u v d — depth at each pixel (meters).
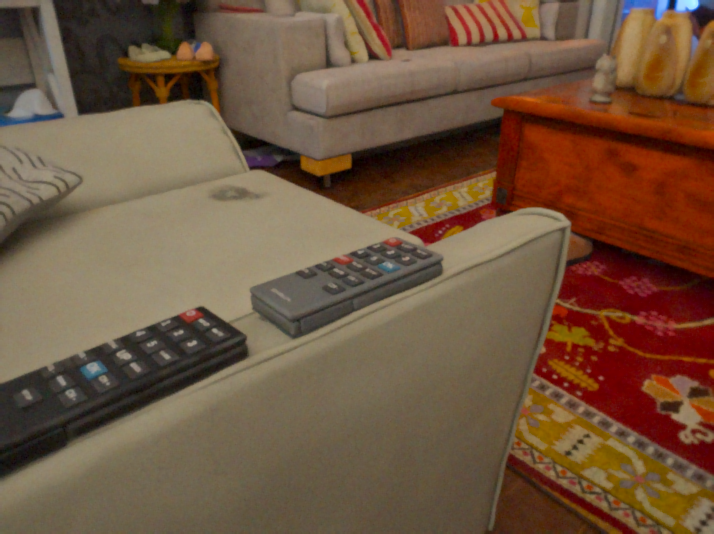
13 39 1.565
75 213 0.944
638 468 1.057
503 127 1.876
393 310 0.468
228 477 0.410
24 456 0.305
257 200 0.941
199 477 0.391
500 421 0.725
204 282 0.698
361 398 0.485
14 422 0.311
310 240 0.801
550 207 1.837
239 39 2.435
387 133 2.459
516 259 0.570
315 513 0.515
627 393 1.245
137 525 0.371
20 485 0.306
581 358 1.356
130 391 0.337
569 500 0.993
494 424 0.715
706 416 1.180
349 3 2.468
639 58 1.884
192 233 0.830
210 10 2.595
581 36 3.638
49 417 0.314
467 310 0.543
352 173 2.641
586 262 1.807
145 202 0.944
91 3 2.432
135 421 0.344
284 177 2.592
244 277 0.709
